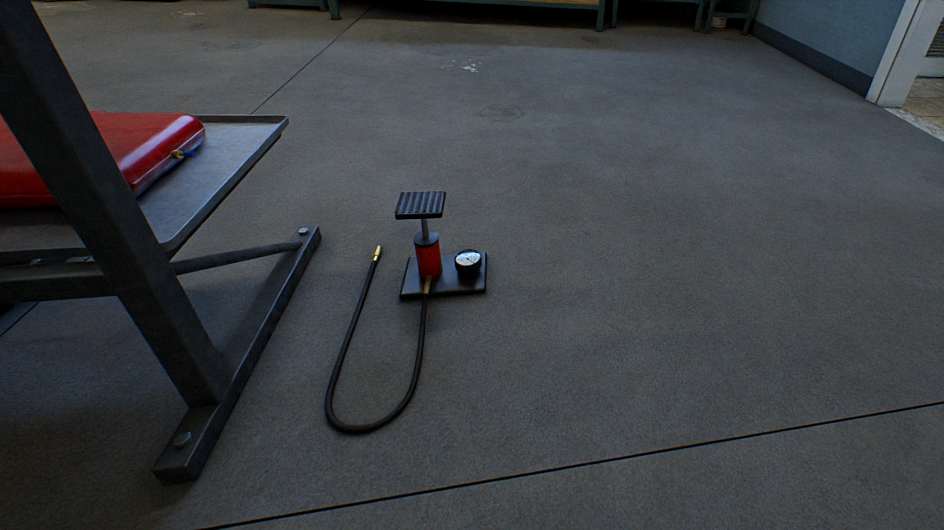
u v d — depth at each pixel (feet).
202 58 6.340
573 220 3.914
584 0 9.579
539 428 2.348
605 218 3.983
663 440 2.355
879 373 2.843
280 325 2.734
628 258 3.556
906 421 2.577
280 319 2.771
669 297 3.236
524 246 3.562
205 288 2.919
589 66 7.682
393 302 2.965
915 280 3.653
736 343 2.940
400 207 2.779
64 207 1.551
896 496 2.226
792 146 5.659
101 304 2.743
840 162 5.395
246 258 2.495
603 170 4.703
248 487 2.004
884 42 7.195
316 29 8.040
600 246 3.649
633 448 2.306
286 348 2.606
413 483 2.078
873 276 3.647
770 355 2.883
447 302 3.007
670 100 6.648
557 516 2.020
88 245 1.637
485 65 7.220
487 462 2.184
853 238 4.075
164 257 1.845
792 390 2.681
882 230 4.230
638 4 11.635
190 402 2.126
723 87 7.391
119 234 1.640
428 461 2.164
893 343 3.064
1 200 1.912
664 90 6.998
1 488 1.918
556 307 3.058
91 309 2.707
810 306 3.291
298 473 2.069
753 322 3.108
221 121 2.839
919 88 8.414
